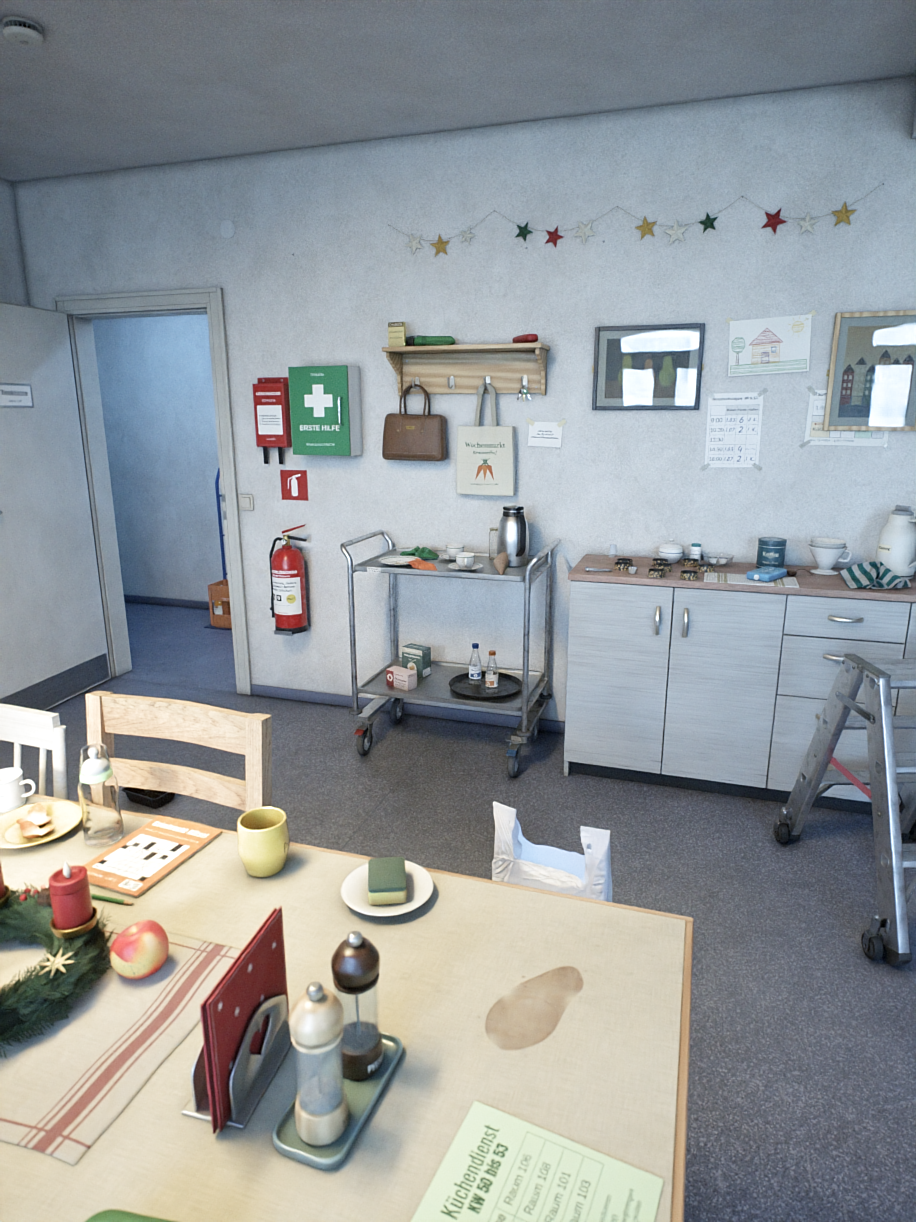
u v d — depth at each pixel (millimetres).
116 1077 885
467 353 3340
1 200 3805
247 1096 855
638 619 2938
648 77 2659
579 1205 742
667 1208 740
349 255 3416
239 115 2992
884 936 2129
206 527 5794
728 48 2449
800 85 2727
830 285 2877
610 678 3029
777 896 2413
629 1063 905
